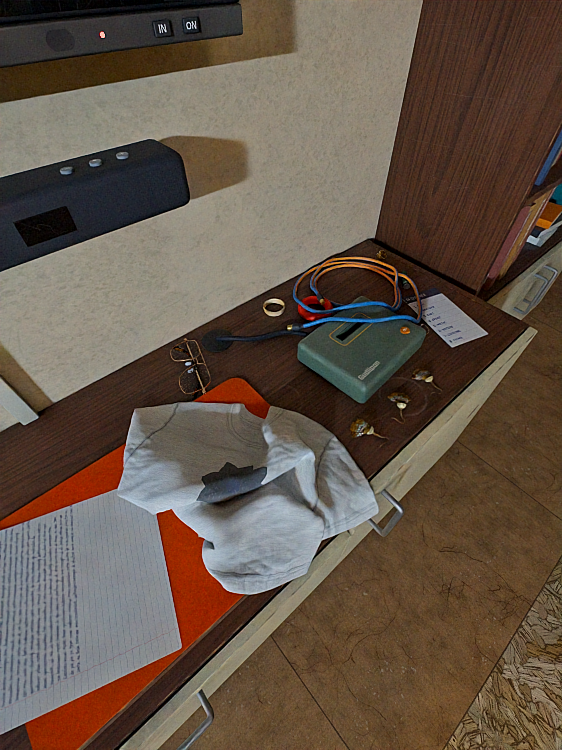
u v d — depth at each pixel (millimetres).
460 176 687
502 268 907
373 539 967
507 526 986
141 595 404
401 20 586
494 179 645
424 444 533
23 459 517
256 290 749
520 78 544
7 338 476
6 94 340
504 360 640
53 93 362
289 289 772
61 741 327
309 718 738
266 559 425
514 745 707
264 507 442
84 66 365
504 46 539
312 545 450
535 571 912
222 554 412
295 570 448
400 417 561
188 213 543
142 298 579
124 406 577
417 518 1002
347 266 823
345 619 850
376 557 938
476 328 690
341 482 486
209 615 392
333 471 498
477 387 600
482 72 577
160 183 393
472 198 691
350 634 831
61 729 332
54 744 325
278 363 635
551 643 815
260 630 568
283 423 516
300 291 768
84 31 281
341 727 728
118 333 588
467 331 685
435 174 722
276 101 528
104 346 584
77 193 346
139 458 489
